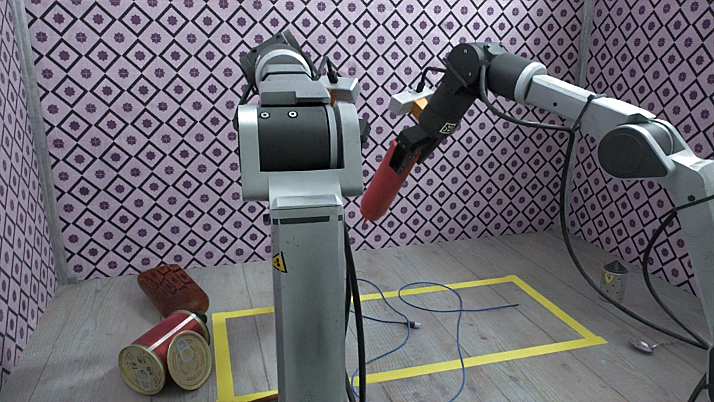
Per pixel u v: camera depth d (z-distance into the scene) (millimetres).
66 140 1141
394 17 1274
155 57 1147
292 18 1207
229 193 1275
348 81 752
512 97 719
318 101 429
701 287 589
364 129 728
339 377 415
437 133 834
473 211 1488
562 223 704
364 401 487
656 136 604
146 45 1136
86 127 1145
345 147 407
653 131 608
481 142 1436
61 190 1165
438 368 906
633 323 1058
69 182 1166
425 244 1464
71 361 918
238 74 1206
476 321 1061
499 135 1446
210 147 1232
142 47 1135
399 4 1269
